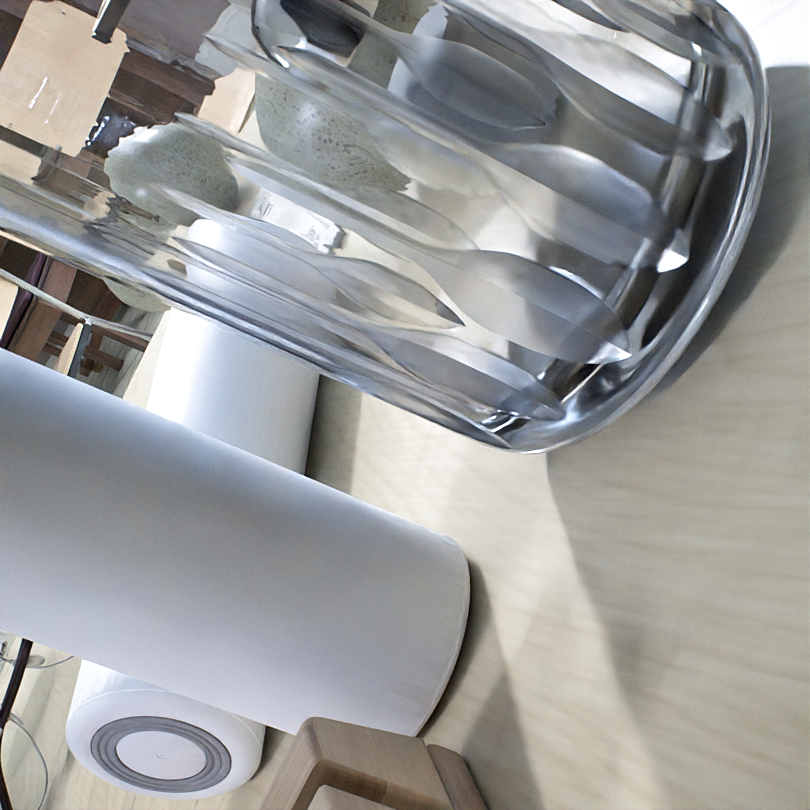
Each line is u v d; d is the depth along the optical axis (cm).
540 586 26.9
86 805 51.7
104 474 26.3
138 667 27.5
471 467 32.1
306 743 24.5
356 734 25.4
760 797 19.0
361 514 28.9
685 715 21.2
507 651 27.1
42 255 575.3
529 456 29.6
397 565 28.3
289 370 42.6
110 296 674.0
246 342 42.4
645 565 23.9
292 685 27.7
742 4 28.9
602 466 26.6
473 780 26.3
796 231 23.7
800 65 25.8
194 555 26.6
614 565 24.8
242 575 26.9
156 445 27.2
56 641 27.2
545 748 24.5
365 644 27.7
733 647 20.8
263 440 40.4
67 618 26.6
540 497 28.4
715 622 21.5
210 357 41.9
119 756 36.1
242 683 27.6
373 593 27.8
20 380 26.6
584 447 27.6
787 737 19.0
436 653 28.1
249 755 35.7
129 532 26.3
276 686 27.7
